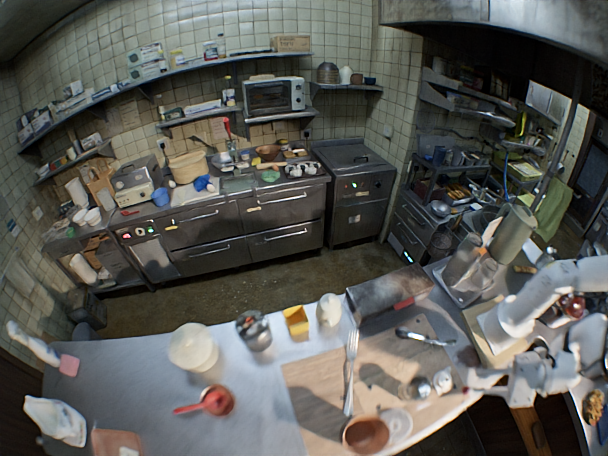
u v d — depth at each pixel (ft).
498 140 4.117
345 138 6.016
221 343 1.615
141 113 3.881
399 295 1.653
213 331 1.689
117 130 3.859
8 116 1.446
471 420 2.539
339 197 5.154
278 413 1.226
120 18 2.068
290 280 5.838
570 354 0.567
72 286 4.213
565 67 1.302
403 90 3.937
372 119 5.452
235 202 4.404
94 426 0.843
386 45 3.746
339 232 5.946
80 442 0.638
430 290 1.740
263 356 1.549
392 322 1.716
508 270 1.979
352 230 6.046
